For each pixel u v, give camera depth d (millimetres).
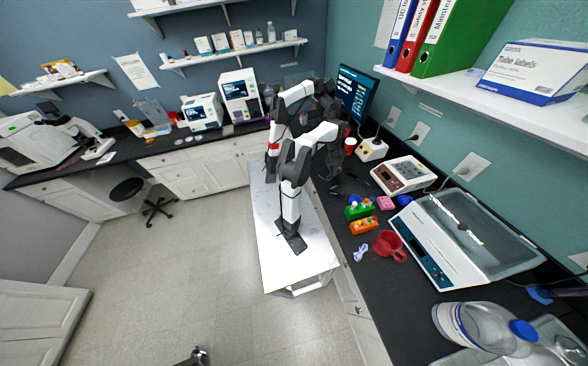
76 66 1168
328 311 1170
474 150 630
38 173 1358
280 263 625
